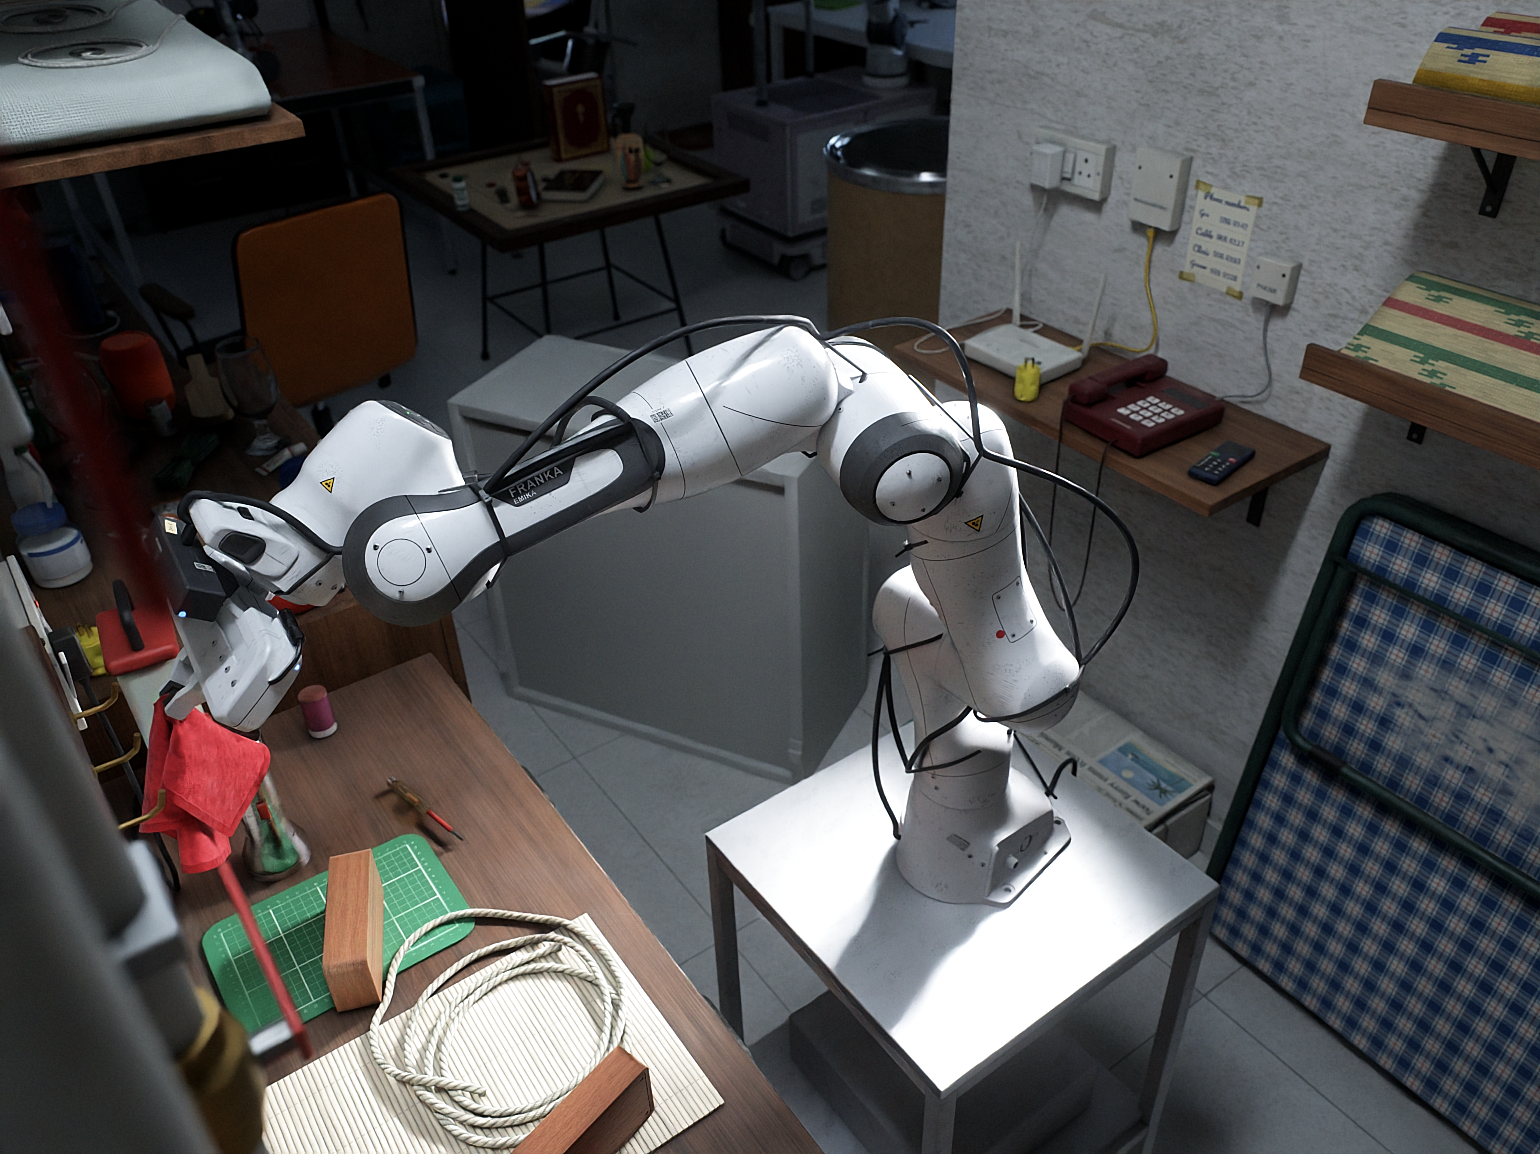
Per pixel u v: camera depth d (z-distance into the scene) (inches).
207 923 51.01
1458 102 52.60
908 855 58.01
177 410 82.57
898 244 122.79
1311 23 65.17
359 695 62.66
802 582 89.52
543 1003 47.08
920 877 57.50
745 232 196.10
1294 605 79.46
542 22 312.60
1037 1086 65.32
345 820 55.52
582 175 152.61
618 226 215.66
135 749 34.40
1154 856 59.18
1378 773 73.53
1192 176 74.25
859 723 107.74
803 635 92.39
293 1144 42.82
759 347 39.46
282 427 80.21
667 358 100.07
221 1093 15.42
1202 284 76.41
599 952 48.71
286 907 51.41
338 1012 47.28
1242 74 69.33
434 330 180.61
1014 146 85.05
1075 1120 67.96
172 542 38.72
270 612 40.88
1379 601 71.10
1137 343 82.29
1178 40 71.85
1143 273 79.82
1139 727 95.96
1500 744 67.37
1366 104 64.32
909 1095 65.07
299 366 123.29
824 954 55.00
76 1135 6.78
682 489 39.51
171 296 121.32
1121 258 80.86
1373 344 61.71
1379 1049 77.72
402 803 56.28
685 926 90.17
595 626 102.53
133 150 48.92
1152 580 89.04
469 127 237.40
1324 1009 80.33
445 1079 43.93
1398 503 68.51
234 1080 15.59
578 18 314.31
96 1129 6.88
